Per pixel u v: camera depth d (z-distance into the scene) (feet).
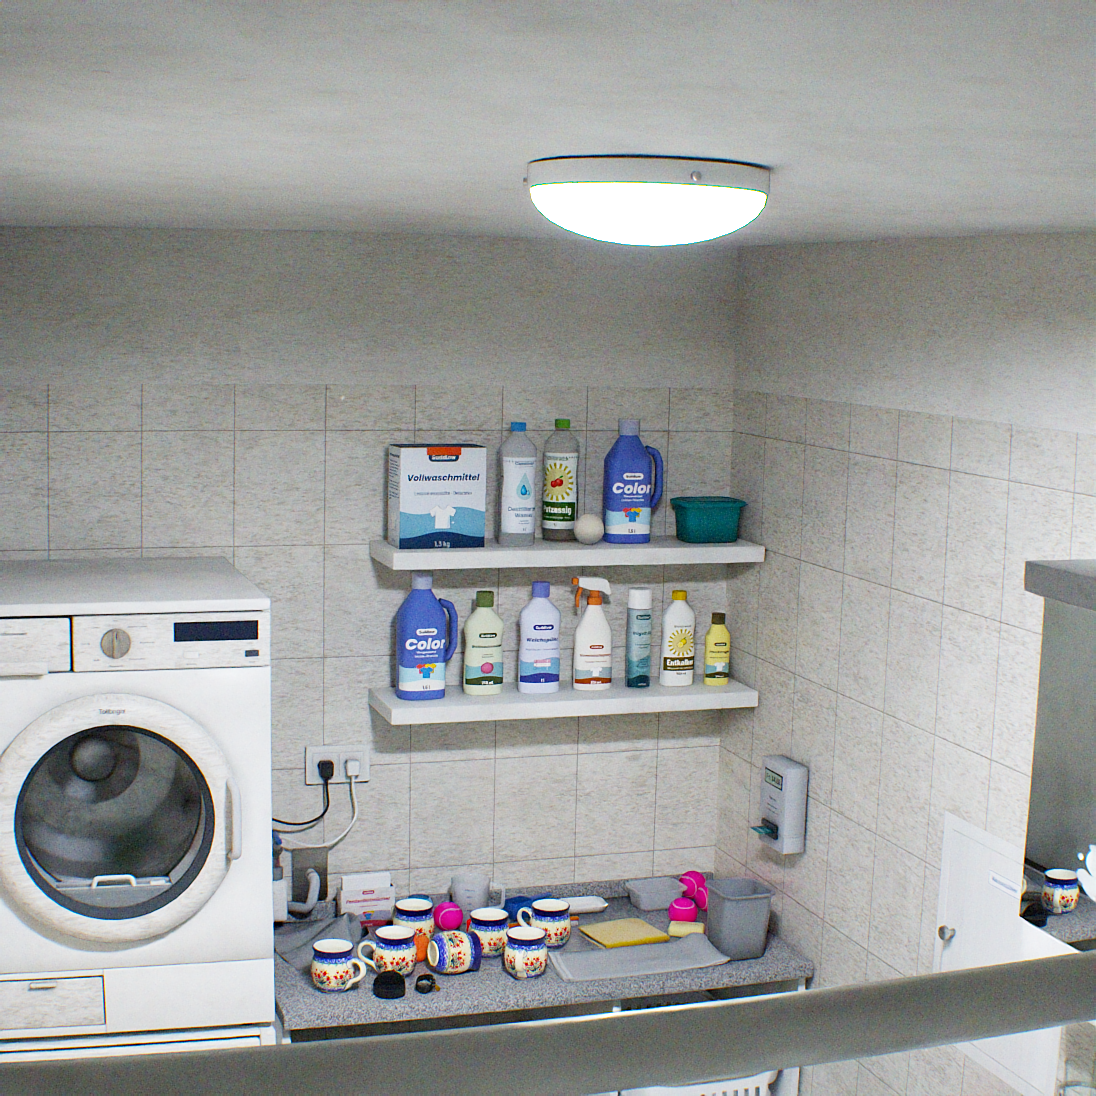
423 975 11.866
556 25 3.326
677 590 13.489
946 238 10.762
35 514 12.199
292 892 13.190
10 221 11.175
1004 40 3.256
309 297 12.618
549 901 12.905
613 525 13.112
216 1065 1.640
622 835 14.002
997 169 5.995
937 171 6.209
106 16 3.218
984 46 3.345
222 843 10.704
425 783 13.412
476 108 4.764
